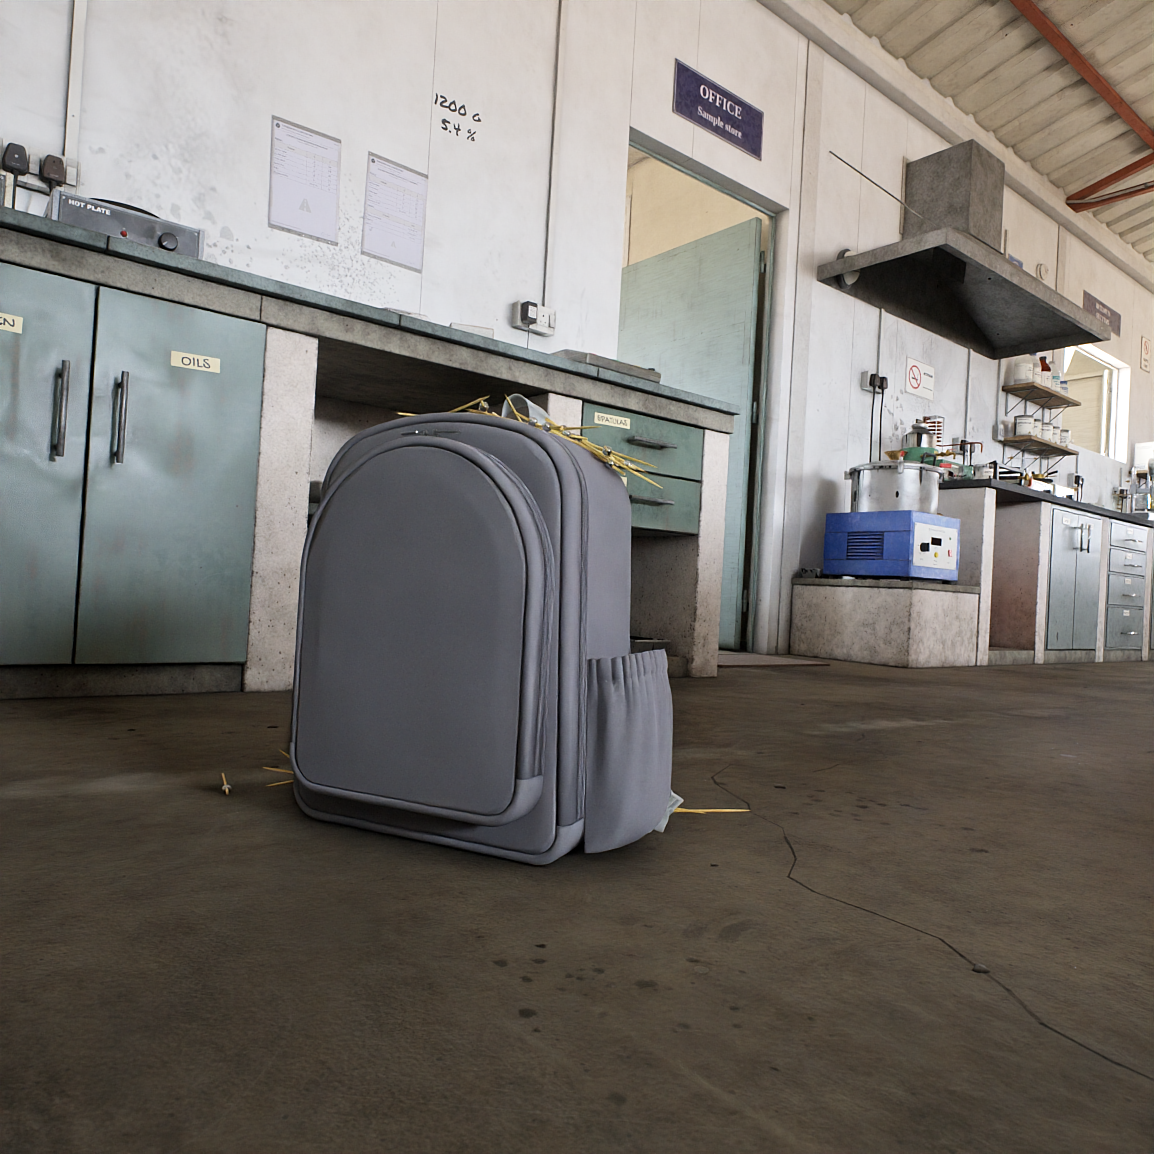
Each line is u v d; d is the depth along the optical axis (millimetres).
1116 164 5534
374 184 2645
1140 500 6249
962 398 4974
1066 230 5797
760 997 546
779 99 3866
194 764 1103
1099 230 6093
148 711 1483
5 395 1479
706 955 605
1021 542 4369
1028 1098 449
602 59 3208
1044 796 1194
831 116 4115
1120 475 6513
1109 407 7049
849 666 3455
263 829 842
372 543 813
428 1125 399
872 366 4383
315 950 578
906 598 3538
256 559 1773
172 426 1648
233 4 2370
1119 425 6644
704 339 4224
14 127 2059
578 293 3162
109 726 1327
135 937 583
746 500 4006
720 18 3609
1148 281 6616
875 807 1074
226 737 1292
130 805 900
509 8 2942
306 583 849
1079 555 4596
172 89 2277
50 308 1518
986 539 3940
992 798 1163
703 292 4246
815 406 4088
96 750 1154
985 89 4737
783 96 3883
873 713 2003
